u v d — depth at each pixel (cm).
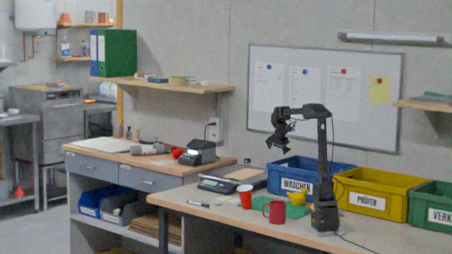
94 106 665.2
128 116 483.6
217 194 365.6
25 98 618.0
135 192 473.5
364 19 357.6
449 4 328.1
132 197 471.7
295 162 388.2
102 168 430.9
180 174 385.6
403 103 319.2
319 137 309.3
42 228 574.7
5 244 534.5
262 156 411.4
